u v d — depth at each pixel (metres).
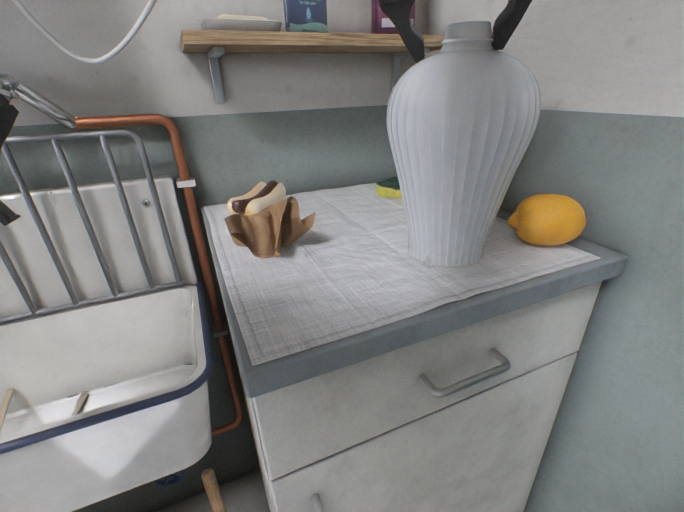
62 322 0.665
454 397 0.477
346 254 0.498
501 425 0.566
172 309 0.737
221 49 0.539
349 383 0.383
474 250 0.449
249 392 0.307
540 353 0.523
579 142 0.518
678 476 0.489
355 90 0.754
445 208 0.409
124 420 0.473
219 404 0.944
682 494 0.489
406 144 0.391
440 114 0.350
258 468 1.105
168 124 0.617
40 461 0.453
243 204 0.576
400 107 0.380
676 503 0.499
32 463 0.449
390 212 0.654
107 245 0.656
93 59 0.509
